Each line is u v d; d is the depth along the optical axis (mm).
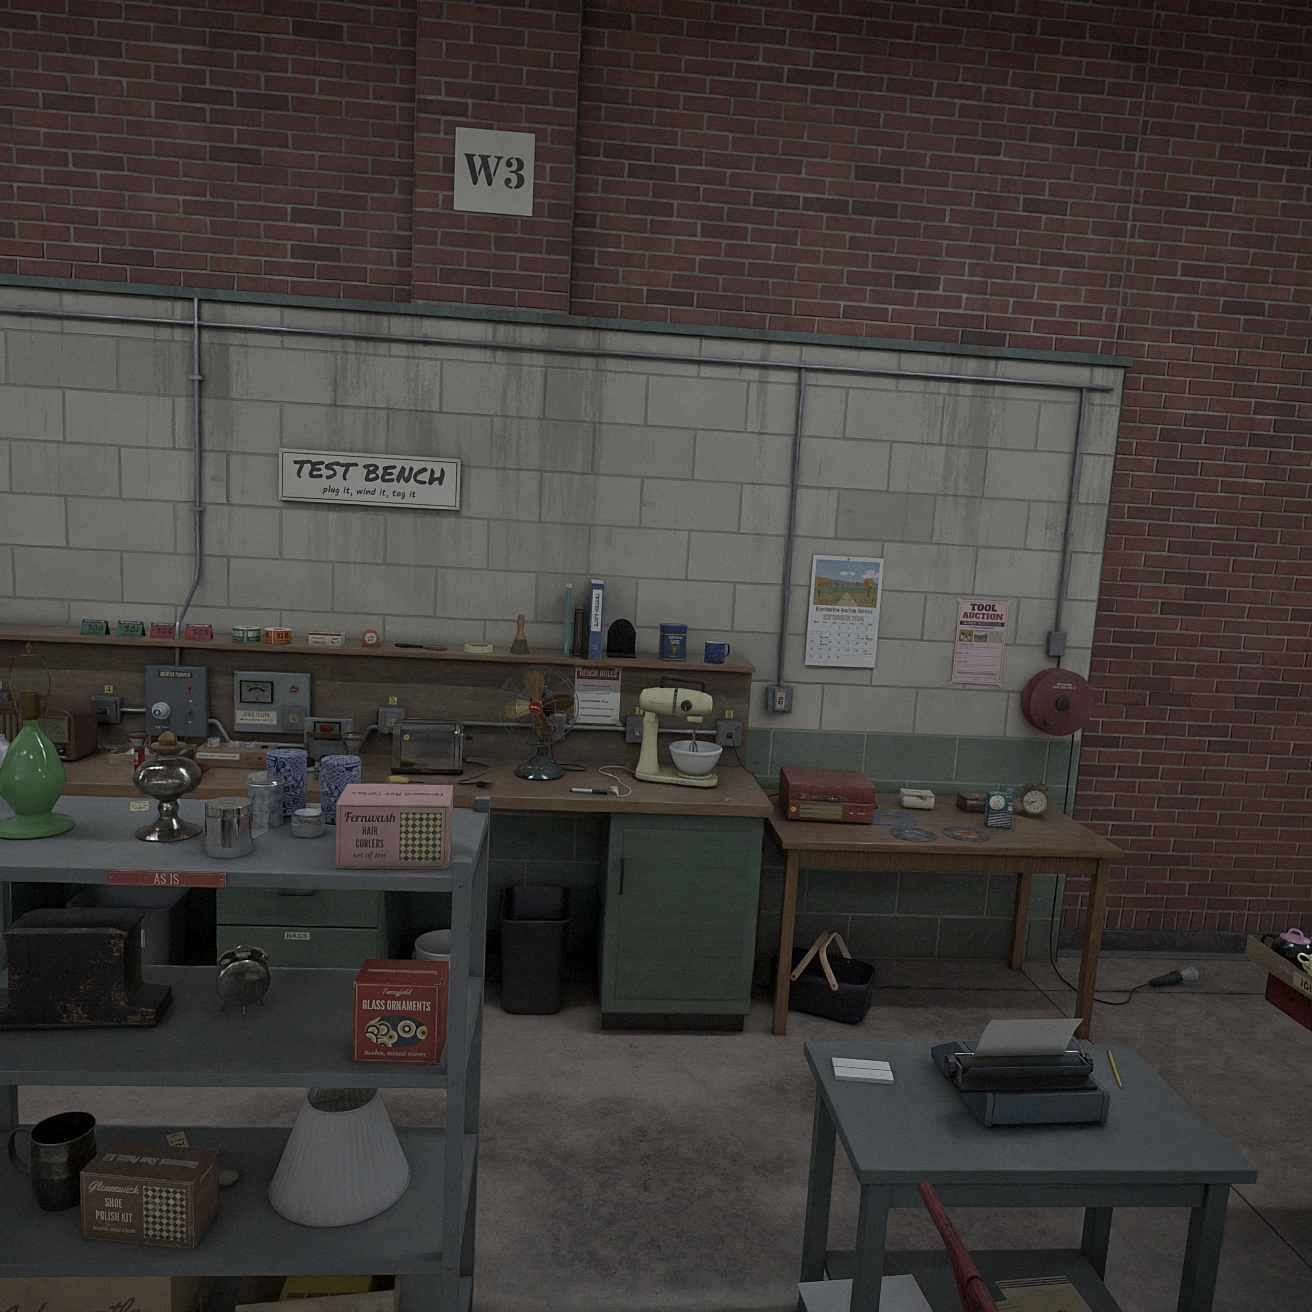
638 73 4016
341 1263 1930
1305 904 4777
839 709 4356
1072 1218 2874
